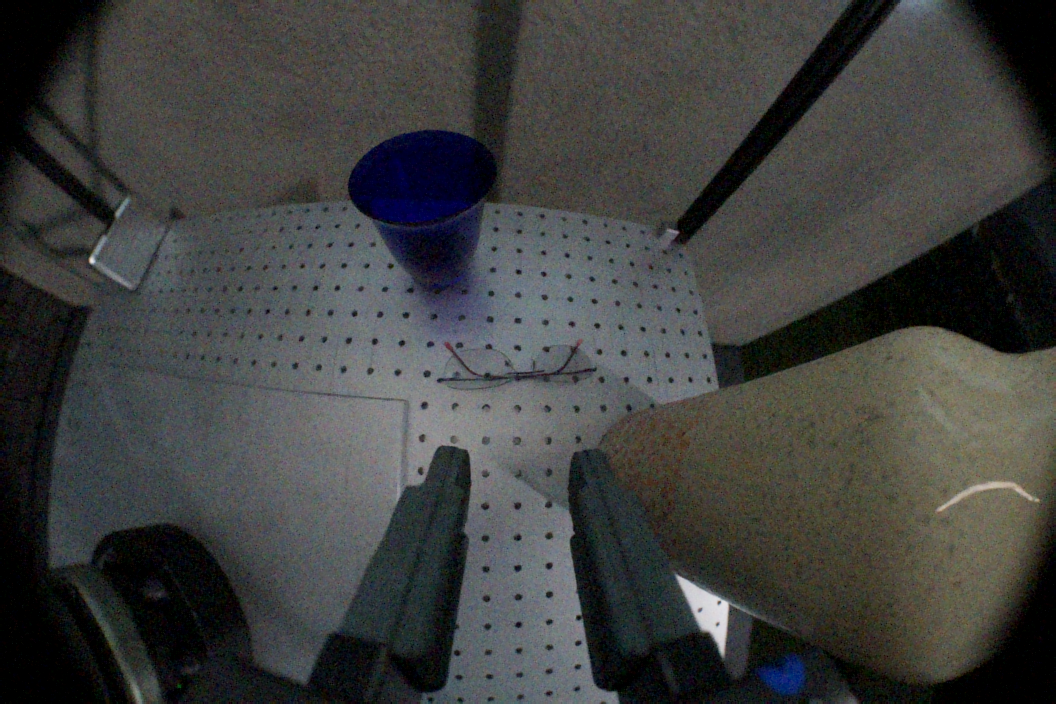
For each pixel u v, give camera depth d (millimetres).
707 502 95
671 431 144
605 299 278
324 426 186
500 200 476
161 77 138
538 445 223
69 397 120
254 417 175
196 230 227
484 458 213
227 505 147
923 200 278
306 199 425
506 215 294
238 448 164
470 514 197
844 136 249
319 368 217
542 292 269
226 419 168
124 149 189
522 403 233
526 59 249
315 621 134
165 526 117
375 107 290
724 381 1120
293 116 272
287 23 159
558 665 162
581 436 231
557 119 327
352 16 176
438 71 257
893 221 356
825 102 217
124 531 82
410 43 219
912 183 260
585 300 274
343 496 173
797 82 127
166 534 109
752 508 73
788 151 308
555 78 272
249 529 146
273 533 150
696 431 123
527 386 238
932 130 164
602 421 238
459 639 160
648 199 457
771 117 162
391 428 196
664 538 119
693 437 122
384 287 247
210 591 105
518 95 295
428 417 216
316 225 255
